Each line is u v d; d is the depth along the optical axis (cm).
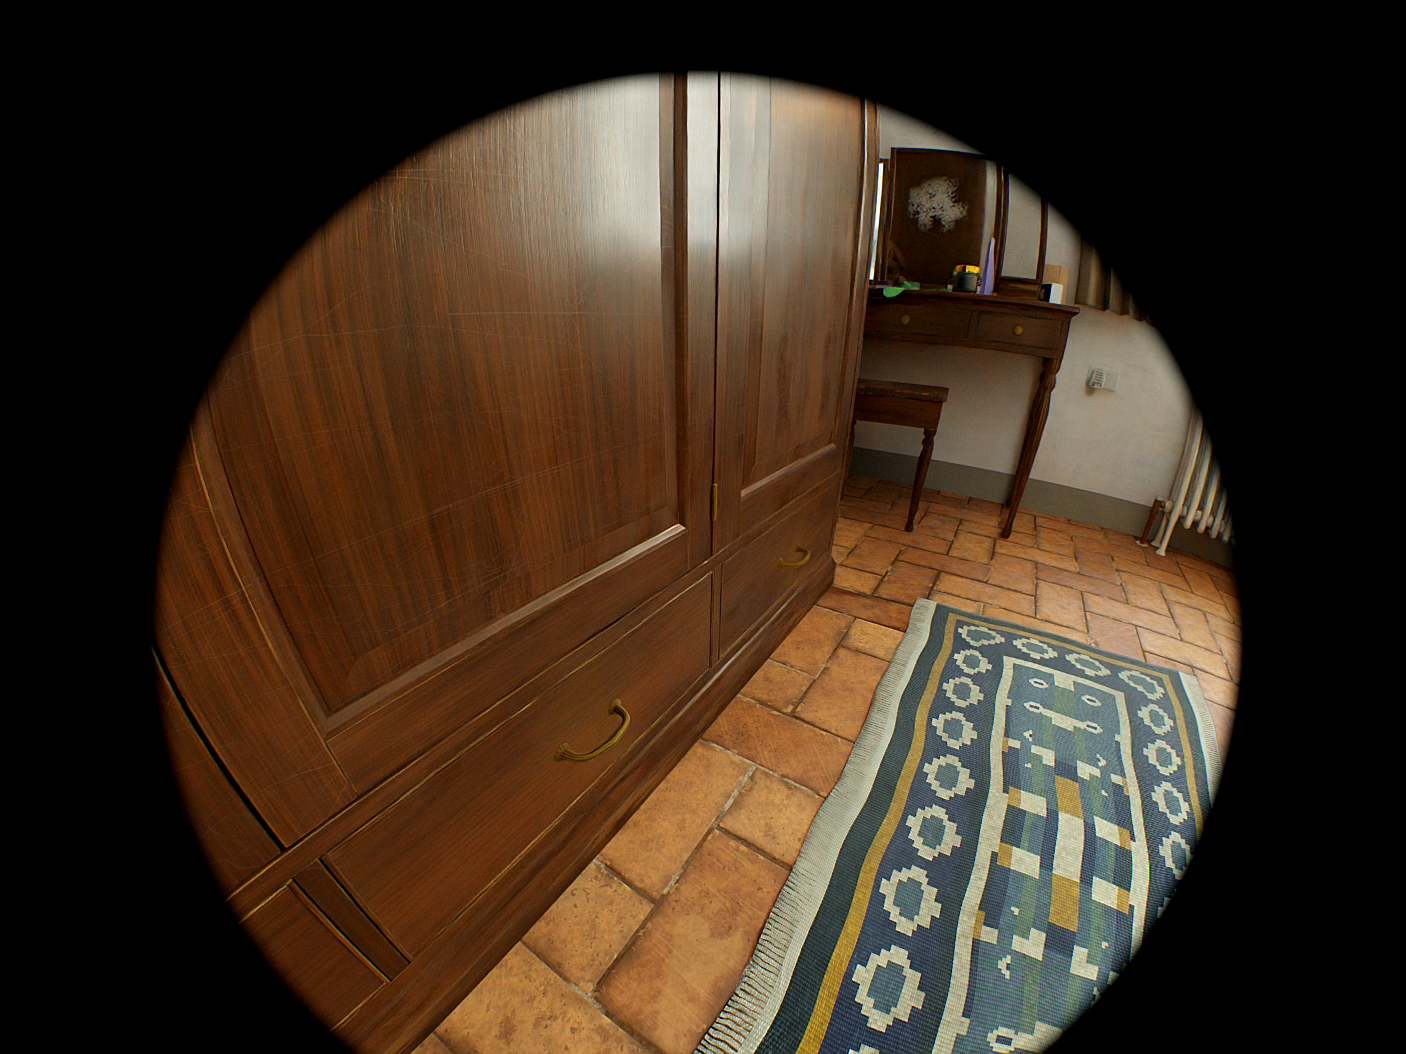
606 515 48.3
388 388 27.4
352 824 33.3
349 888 34.1
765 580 91.3
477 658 39.8
